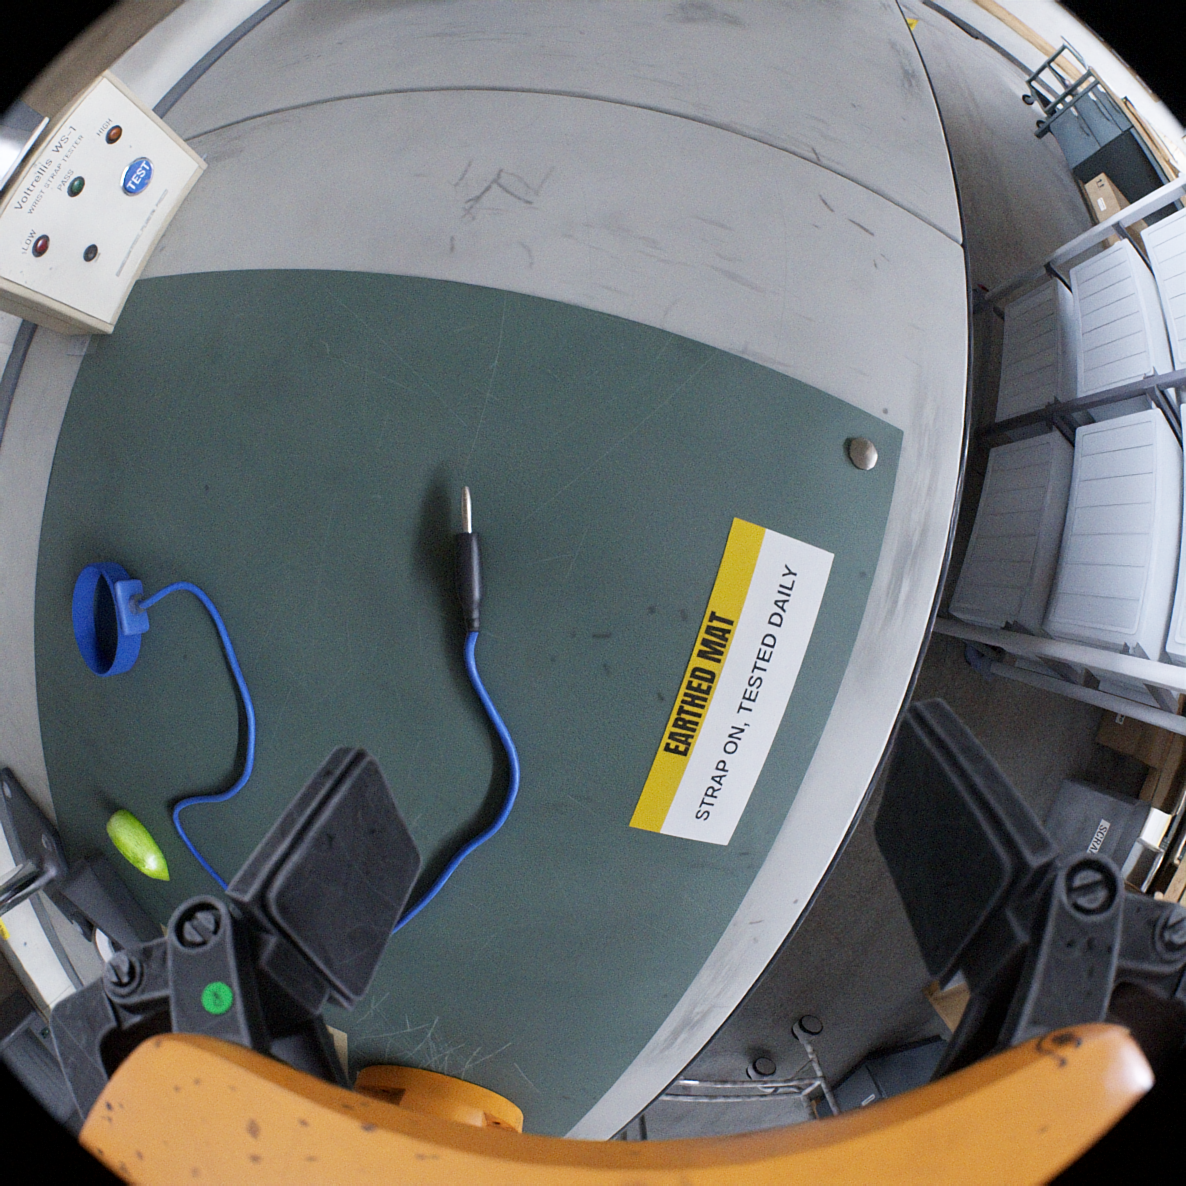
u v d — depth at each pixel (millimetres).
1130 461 426
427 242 180
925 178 174
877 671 192
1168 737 928
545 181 178
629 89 173
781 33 165
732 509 185
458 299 180
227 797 190
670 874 194
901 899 60
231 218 177
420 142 176
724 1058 1195
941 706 64
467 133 176
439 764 191
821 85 170
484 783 191
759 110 173
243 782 189
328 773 71
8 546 188
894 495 187
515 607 187
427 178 178
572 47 170
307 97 170
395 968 199
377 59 168
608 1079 206
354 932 61
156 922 202
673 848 193
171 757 192
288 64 164
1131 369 405
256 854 52
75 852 200
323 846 60
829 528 185
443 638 188
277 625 188
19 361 173
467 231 180
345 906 61
